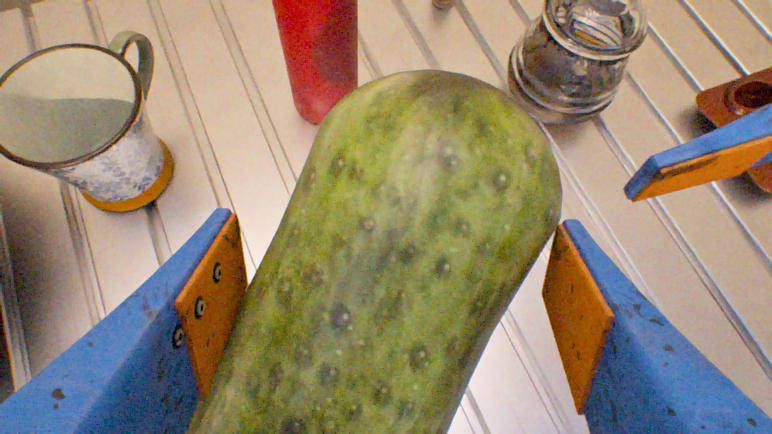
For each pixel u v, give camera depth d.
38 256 0.365
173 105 0.420
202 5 0.463
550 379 0.351
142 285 0.080
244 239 0.380
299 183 0.104
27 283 0.357
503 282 0.094
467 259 0.089
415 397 0.090
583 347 0.086
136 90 0.315
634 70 0.461
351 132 0.095
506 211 0.090
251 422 0.089
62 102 0.349
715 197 0.422
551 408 0.355
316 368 0.088
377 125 0.092
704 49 0.475
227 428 0.090
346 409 0.087
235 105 0.424
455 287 0.089
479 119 0.091
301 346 0.089
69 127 0.362
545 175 0.095
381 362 0.088
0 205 0.380
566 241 0.097
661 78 0.459
